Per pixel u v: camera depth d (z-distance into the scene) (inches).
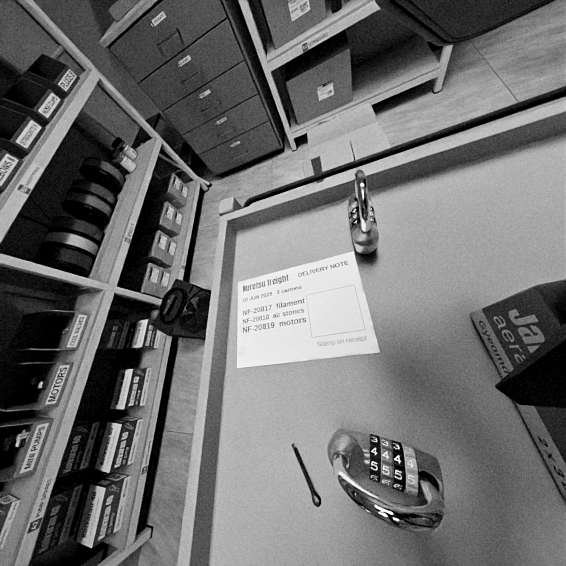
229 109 51.90
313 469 6.22
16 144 31.41
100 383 49.12
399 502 5.29
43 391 33.85
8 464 30.58
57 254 36.18
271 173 62.89
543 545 4.28
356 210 7.66
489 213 6.82
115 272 40.33
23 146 32.03
